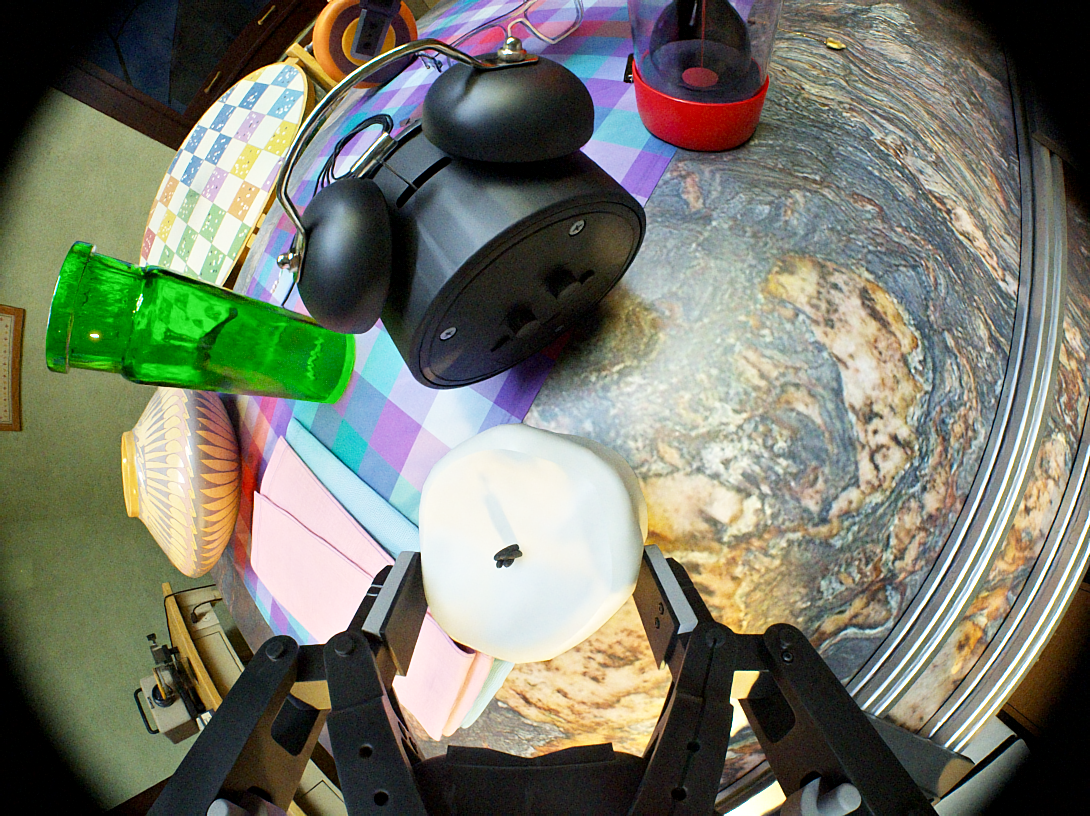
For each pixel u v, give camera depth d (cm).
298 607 20.4
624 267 12.3
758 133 12.7
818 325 11.8
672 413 14.0
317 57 18.0
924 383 9.6
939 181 8.4
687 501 13.5
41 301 36.3
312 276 6.1
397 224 7.0
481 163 6.5
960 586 6.6
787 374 12.3
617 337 15.0
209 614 59.9
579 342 15.6
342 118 27.6
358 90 27.8
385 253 6.3
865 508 10.5
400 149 6.8
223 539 21.1
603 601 7.6
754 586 12.1
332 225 5.6
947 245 8.7
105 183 41.3
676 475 13.7
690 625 6.9
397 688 16.4
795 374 12.2
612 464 9.4
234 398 28.6
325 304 6.5
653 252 14.6
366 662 5.6
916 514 9.3
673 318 14.2
